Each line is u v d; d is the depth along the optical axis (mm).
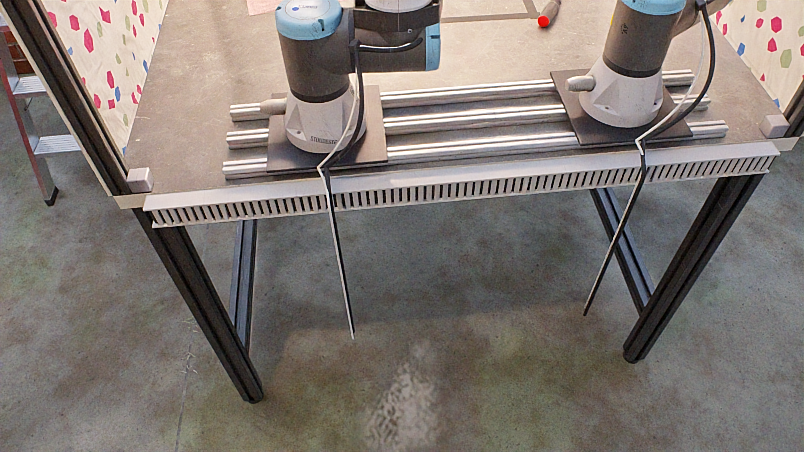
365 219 1930
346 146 815
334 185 894
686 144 930
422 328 1677
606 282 1759
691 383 1554
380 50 771
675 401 1524
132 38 1017
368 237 1884
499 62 1071
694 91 1011
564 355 1615
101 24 895
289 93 869
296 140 894
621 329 1660
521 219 1916
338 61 791
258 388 1509
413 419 1513
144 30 1079
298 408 1538
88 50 844
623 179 931
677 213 1918
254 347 1650
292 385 1578
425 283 1771
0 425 1518
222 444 1482
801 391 1529
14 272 1827
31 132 1876
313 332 1676
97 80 866
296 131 896
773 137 934
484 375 1584
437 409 1528
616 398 1534
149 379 1595
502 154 919
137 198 896
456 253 1838
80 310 1736
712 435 1465
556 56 1079
